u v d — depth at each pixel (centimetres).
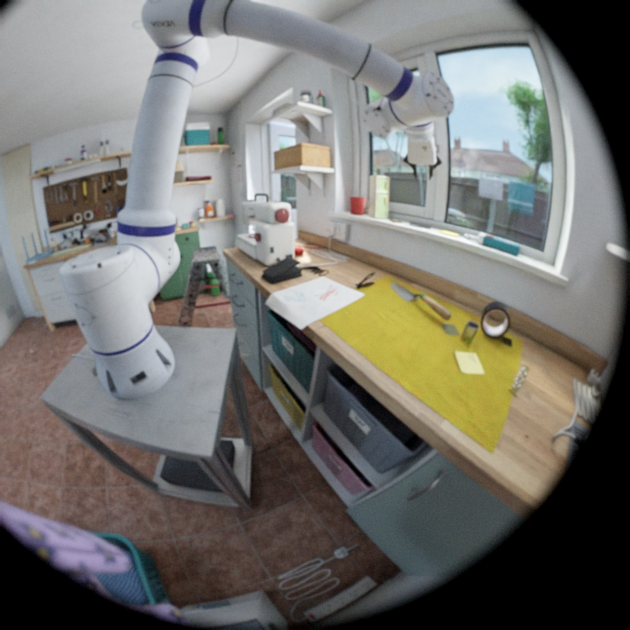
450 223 68.2
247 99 181.5
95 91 105.9
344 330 52.0
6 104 50.2
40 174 143.5
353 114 96.9
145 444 25.2
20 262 164.5
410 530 17.8
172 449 24.9
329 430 59.1
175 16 18.7
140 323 35.7
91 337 29.6
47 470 42.3
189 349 49.9
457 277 57.9
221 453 30.0
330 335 50.8
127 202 42.7
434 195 71.6
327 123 101.1
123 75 100.0
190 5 17.1
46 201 169.0
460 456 15.2
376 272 87.0
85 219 202.3
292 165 106.3
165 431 28.1
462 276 55.9
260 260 101.4
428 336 44.2
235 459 72.8
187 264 243.3
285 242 96.5
